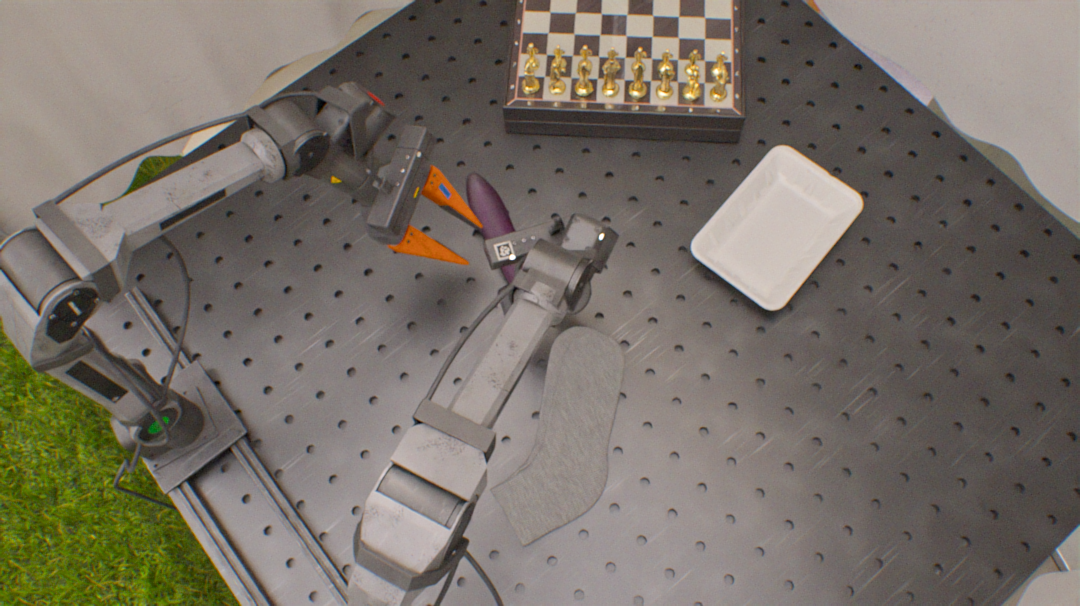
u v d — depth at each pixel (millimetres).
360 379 1216
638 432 1176
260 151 898
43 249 797
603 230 972
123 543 2006
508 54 1313
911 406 1174
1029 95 1194
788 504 1136
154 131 1290
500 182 1315
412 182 1004
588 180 1311
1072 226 1470
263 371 1225
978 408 1170
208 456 1159
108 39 1127
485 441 813
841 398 1182
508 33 1409
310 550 1120
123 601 1952
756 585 1102
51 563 1996
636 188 1304
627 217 1288
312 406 1205
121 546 1975
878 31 1335
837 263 1263
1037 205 1270
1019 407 1168
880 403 1177
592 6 1343
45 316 782
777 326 1221
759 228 1270
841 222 1241
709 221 1243
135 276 1284
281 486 1168
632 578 1111
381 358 1226
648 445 1170
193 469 1154
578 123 1306
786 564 1110
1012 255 1245
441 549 777
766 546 1119
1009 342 1200
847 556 1110
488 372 853
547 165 1323
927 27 1267
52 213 807
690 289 1245
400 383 1212
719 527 1129
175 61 1227
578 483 1150
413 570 781
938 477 1140
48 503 2044
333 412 1201
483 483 821
